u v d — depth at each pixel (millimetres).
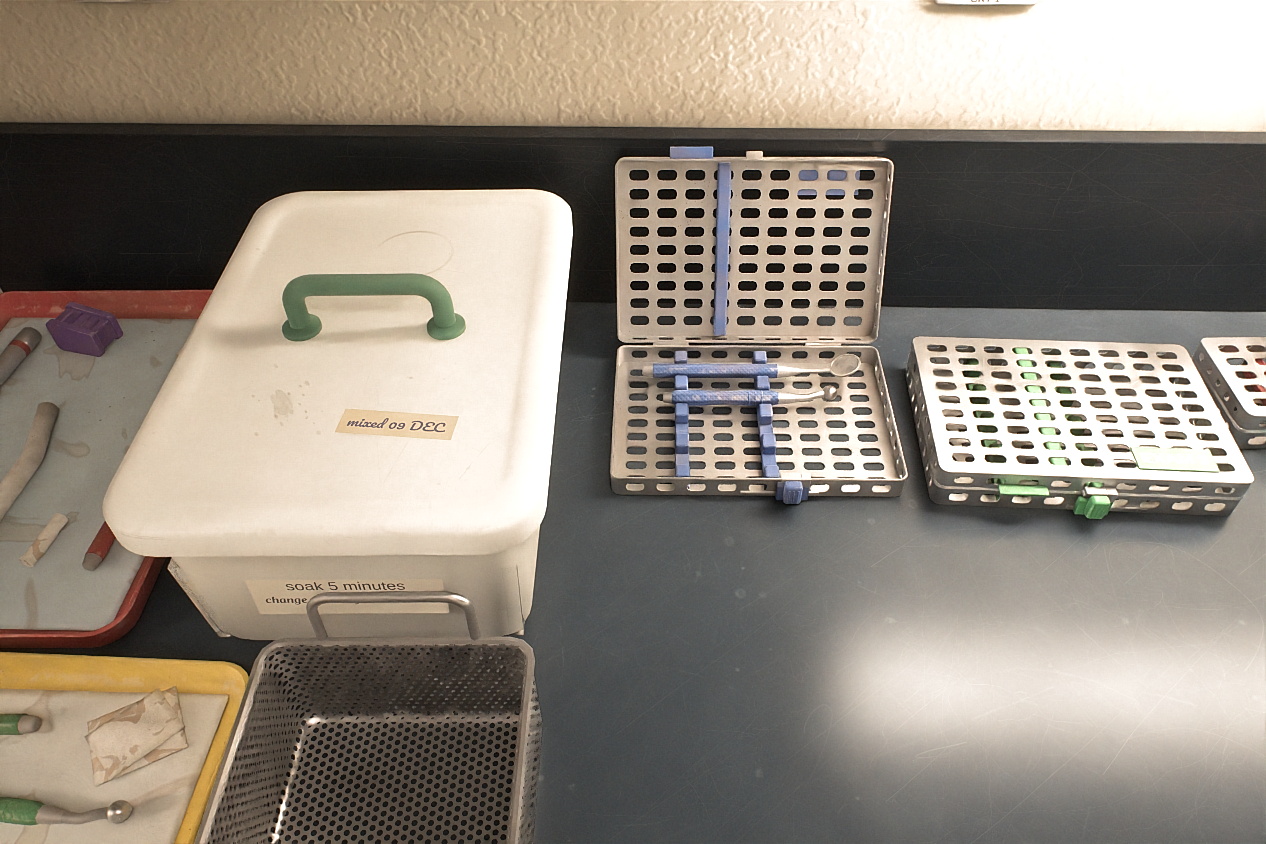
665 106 713
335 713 547
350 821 505
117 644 584
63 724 542
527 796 471
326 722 542
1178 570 615
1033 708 547
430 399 547
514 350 577
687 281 802
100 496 664
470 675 521
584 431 711
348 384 557
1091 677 561
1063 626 586
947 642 579
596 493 667
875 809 507
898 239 765
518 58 692
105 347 771
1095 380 743
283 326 590
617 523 647
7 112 737
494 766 523
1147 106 700
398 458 514
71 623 590
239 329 594
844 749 531
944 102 703
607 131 719
